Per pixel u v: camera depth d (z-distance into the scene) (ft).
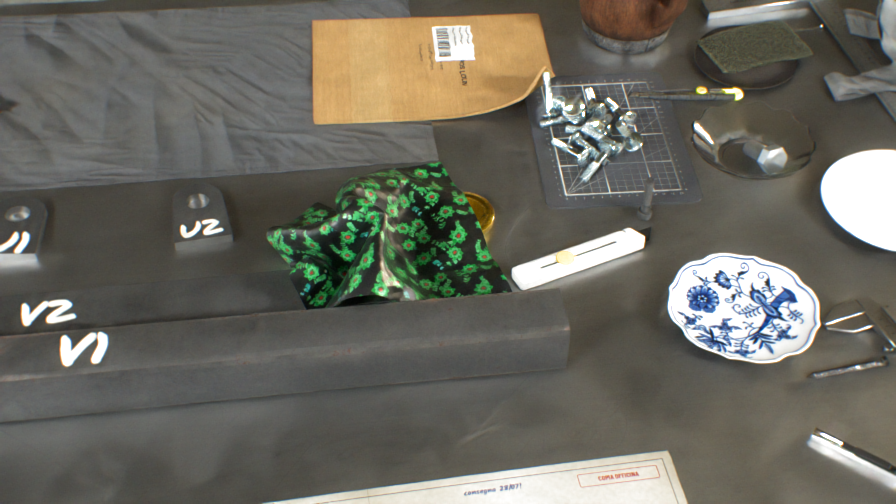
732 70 5.151
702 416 3.939
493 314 3.960
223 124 4.914
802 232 4.536
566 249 4.399
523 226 4.537
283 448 3.827
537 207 4.610
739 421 3.928
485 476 3.761
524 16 5.453
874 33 5.375
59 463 3.781
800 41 5.289
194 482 3.737
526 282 4.283
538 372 4.053
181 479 3.744
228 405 3.941
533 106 5.020
